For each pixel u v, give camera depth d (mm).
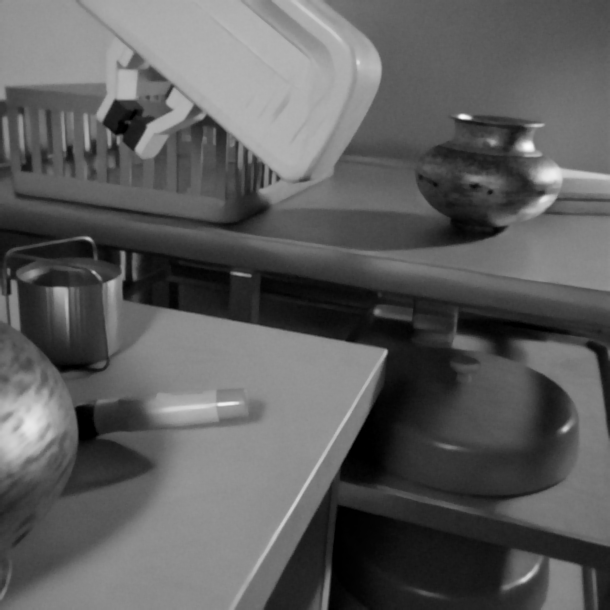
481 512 659
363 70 332
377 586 790
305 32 324
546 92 1117
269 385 440
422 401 766
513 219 713
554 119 1125
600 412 902
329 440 382
